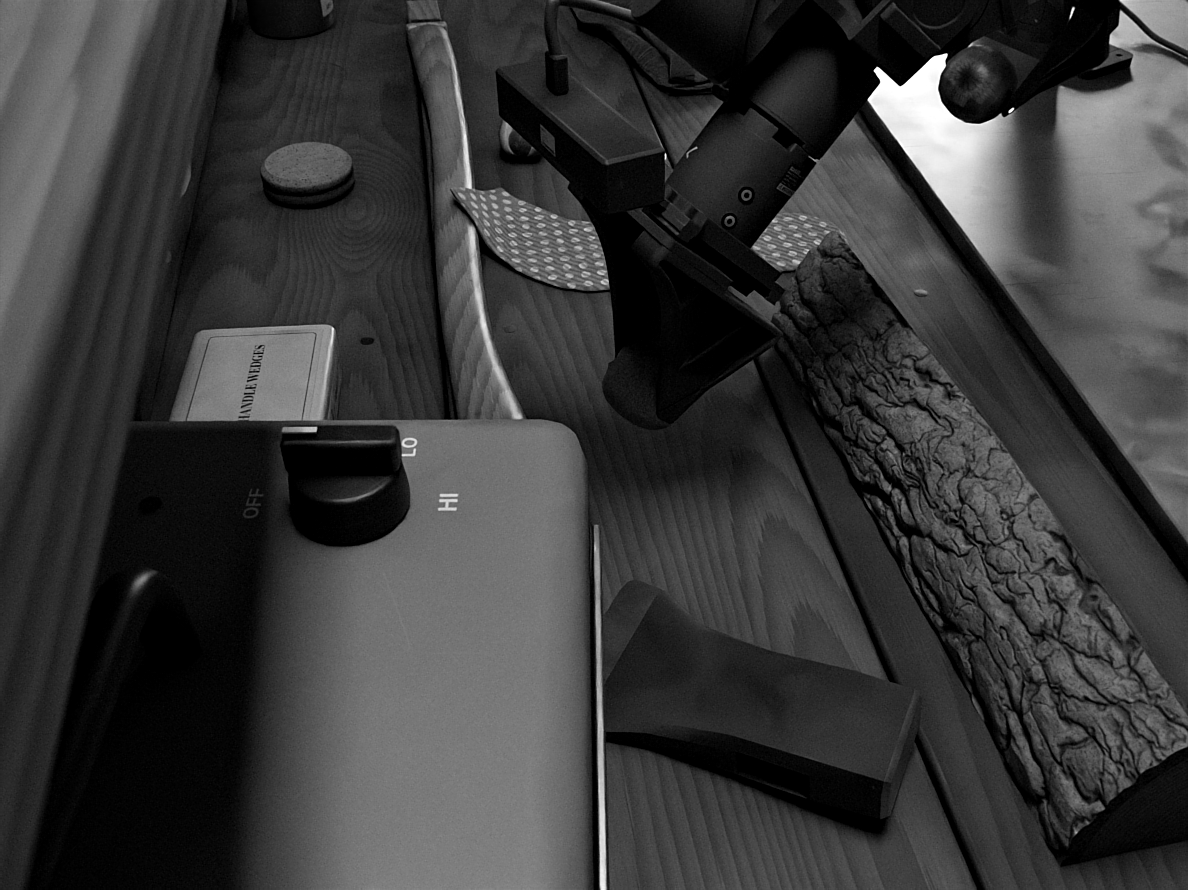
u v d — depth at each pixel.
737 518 0.681
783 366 0.791
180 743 0.261
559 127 0.518
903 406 0.658
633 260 0.632
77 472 0.078
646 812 0.536
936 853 0.521
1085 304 0.832
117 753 0.259
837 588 0.640
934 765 0.556
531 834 0.244
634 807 0.538
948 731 0.570
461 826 0.245
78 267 0.083
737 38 0.536
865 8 0.573
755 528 0.675
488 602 0.292
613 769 0.553
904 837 0.527
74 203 0.085
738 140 0.568
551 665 0.279
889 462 0.655
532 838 0.244
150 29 0.113
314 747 0.260
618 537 0.669
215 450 0.335
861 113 1.105
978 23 0.530
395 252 0.899
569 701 0.273
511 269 0.882
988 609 0.566
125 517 0.315
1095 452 0.747
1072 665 0.520
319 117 1.075
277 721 0.265
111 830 0.244
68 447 0.077
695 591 0.638
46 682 0.069
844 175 0.994
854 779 0.510
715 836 0.527
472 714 0.267
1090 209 0.933
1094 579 0.530
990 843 0.525
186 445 0.337
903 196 0.967
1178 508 0.675
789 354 0.779
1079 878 0.512
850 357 0.706
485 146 1.032
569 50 1.192
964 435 0.615
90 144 0.092
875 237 0.918
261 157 1.016
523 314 0.837
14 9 0.111
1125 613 0.627
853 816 0.535
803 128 0.564
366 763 0.257
